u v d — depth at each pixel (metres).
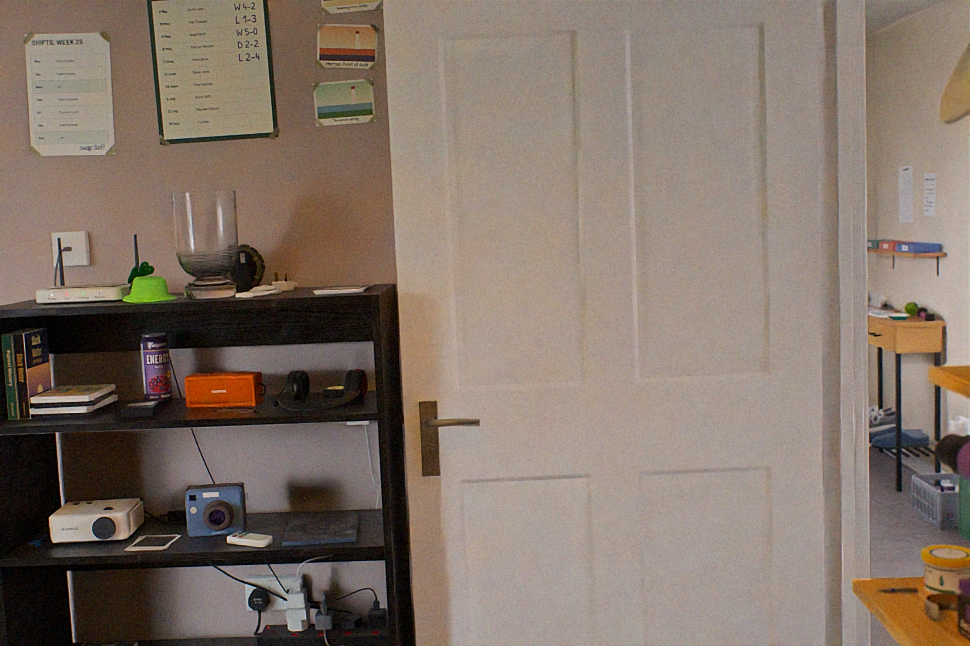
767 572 2.625
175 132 2.790
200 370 2.852
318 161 2.790
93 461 2.883
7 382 2.575
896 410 5.514
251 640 2.833
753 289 2.556
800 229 2.538
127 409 2.540
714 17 2.489
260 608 2.856
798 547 2.612
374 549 2.500
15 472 2.618
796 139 2.517
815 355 2.567
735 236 2.540
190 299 2.538
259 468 2.874
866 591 1.486
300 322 2.794
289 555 2.506
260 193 2.802
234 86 2.775
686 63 2.500
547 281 2.546
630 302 2.551
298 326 2.795
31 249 2.831
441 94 2.502
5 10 2.772
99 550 2.560
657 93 2.506
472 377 2.571
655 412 2.577
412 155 2.513
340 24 2.753
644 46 2.497
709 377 2.574
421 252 2.535
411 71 2.495
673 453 2.587
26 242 2.830
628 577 2.616
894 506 5.295
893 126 6.103
